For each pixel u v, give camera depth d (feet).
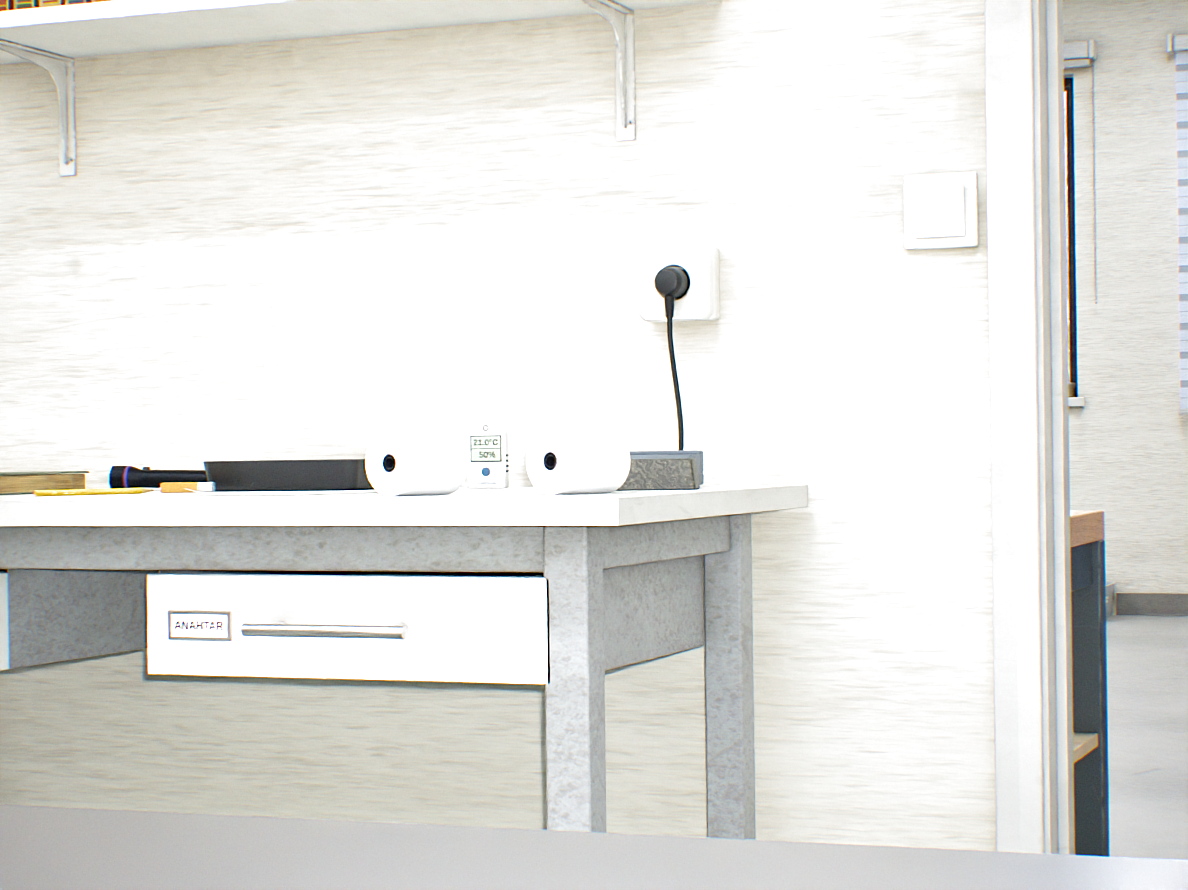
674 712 8.963
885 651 8.666
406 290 9.365
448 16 9.083
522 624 7.142
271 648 7.453
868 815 8.690
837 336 8.729
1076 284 35.982
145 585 8.671
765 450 8.830
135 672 9.820
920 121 8.614
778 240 8.810
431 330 9.326
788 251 8.796
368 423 9.427
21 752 10.023
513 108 9.197
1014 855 1.210
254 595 7.475
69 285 9.932
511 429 9.203
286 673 7.434
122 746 9.843
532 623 7.131
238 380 9.641
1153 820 16.295
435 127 9.318
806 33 8.769
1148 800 17.206
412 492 7.511
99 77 9.877
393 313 9.386
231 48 9.649
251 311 9.618
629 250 9.024
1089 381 35.914
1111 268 35.791
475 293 9.257
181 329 9.737
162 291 9.769
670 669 8.968
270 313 9.586
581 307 9.096
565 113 9.118
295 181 9.544
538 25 9.158
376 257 9.413
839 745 8.730
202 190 9.699
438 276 9.315
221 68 9.666
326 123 9.492
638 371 9.012
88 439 9.900
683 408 8.947
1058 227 8.578
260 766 9.608
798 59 8.781
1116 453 35.770
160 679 9.776
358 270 9.442
